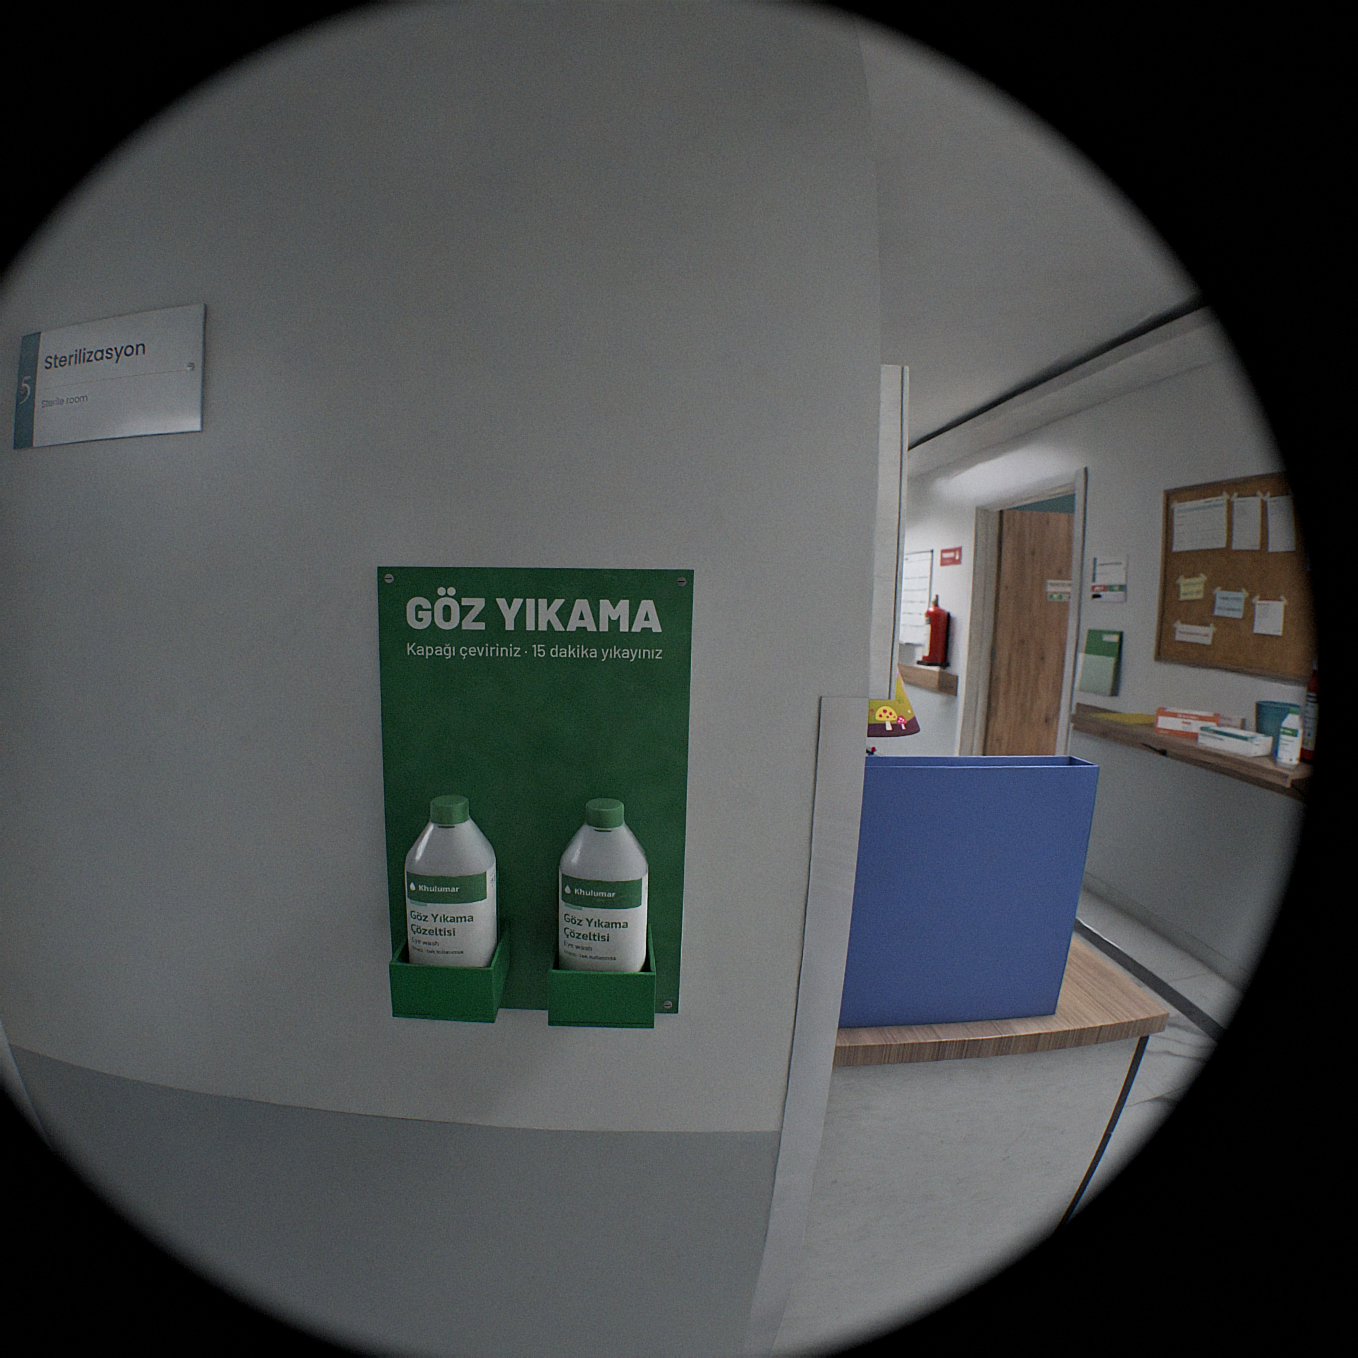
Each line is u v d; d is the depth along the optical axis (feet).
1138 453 8.469
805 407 1.842
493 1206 2.222
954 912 2.195
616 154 1.760
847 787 1.976
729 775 1.987
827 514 1.879
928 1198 2.291
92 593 1.973
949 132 4.272
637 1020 1.741
